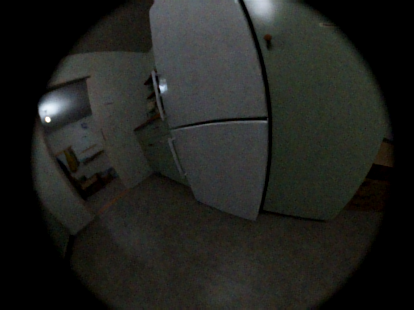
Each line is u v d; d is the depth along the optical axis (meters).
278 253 0.381
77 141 1.531
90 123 1.881
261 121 0.319
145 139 1.176
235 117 0.365
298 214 0.469
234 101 0.331
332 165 0.253
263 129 0.327
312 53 0.117
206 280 0.327
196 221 0.766
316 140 0.271
